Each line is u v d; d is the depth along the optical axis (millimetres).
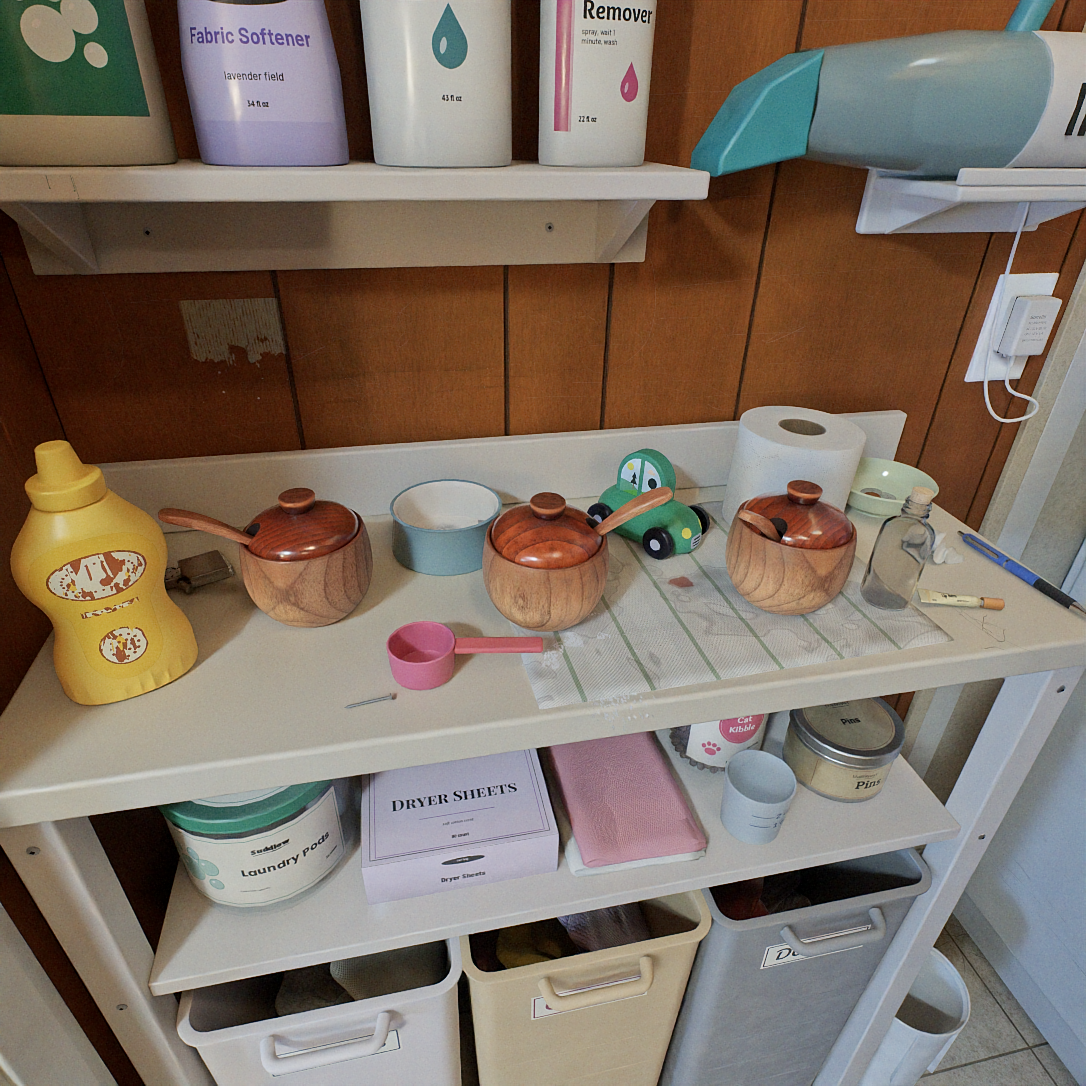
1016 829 1102
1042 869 1062
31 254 540
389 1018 624
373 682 496
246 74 442
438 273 624
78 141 436
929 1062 967
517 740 475
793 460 612
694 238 655
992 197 562
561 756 728
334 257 585
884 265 707
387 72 459
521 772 677
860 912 723
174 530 664
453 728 460
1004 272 739
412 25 441
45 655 515
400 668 477
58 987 532
